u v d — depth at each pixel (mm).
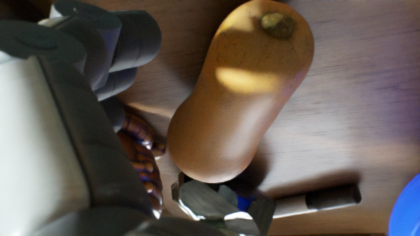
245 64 180
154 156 347
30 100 66
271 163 386
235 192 364
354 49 233
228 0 205
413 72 249
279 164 387
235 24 182
